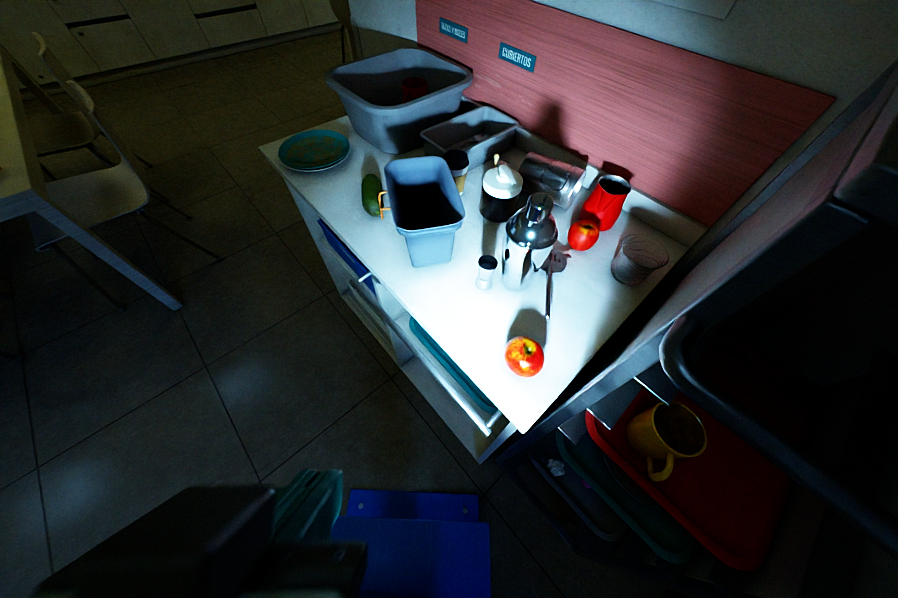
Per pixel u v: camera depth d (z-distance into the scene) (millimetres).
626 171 754
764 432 205
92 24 2717
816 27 449
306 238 1909
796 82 490
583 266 689
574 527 1046
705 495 517
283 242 1885
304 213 1122
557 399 1133
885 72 381
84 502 1133
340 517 540
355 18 1220
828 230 169
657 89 622
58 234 1279
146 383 1381
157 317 1569
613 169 775
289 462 1226
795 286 632
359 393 1387
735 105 551
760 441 206
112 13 2722
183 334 1521
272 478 1194
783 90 500
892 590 328
